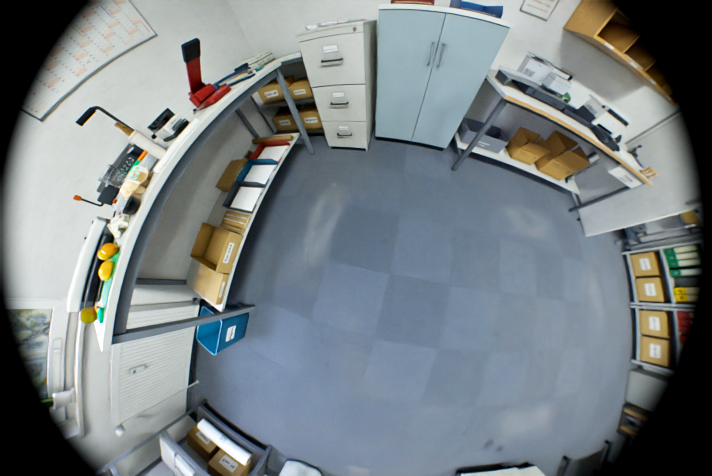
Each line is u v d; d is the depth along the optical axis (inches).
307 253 42.51
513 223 37.26
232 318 30.94
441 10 11.40
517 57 16.54
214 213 39.08
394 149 52.07
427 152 50.18
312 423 25.39
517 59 16.96
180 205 29.71
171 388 20.10
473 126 40.80
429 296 34.82
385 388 27.98
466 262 36.12
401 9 13.43
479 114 38.08
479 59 17.15
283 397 28.75
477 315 30.95
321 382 30.05
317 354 32.94
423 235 40.27
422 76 26.10
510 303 29.98
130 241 9.38
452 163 47.44
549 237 33.19
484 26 11.00
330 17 21.35
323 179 50.65
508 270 33.11
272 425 25.12
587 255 27.08
